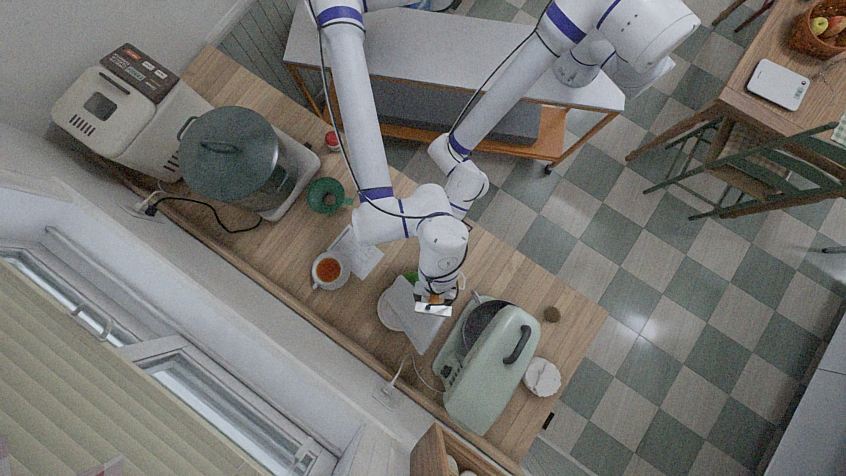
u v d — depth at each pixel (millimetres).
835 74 1393
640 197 2091
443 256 661
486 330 851
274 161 915
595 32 1131
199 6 1202
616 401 1913
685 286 2005
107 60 961
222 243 1165
